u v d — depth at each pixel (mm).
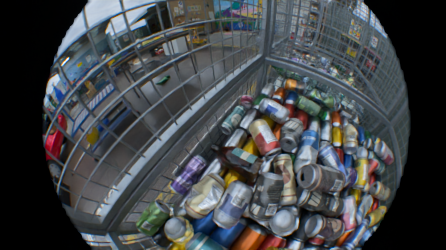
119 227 134
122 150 933
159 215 200
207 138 400
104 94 822
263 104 402
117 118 1037
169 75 1789
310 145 275
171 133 220
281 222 185
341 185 162
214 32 5261
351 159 263
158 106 1327
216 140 480
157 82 1764
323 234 122
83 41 2066
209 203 220
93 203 489
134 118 1232
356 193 183
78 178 609
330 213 156
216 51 2568
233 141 368
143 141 998
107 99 1764
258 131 320
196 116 264
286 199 204
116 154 901
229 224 184
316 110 388
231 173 305
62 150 863
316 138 285
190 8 3629
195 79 1667
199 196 233
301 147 293
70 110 2215
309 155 256
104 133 901
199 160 317
